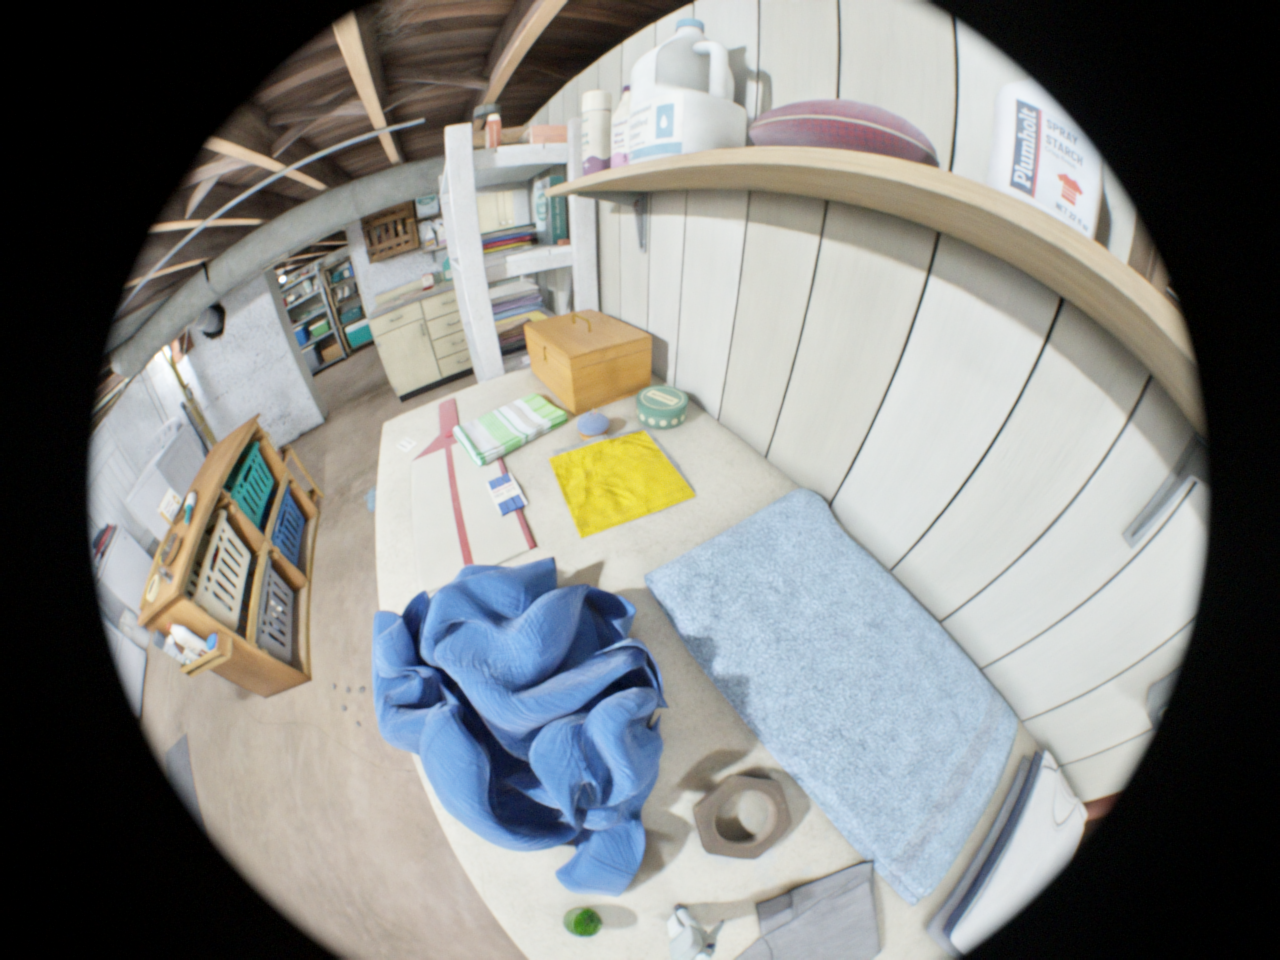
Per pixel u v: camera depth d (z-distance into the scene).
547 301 1.411
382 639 0.287
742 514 0.551
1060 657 0.173
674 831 0.231
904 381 0.346
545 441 0.676
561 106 0.593
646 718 0.288
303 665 0.878
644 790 0.254
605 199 0.545
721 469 0.627
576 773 0.213
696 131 0.257
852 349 0.397
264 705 0.638
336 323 3.392
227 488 0.875
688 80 0.219
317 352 3.321
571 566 0.475
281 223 0.543
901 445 0.386
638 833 0.216
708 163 0.228
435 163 0.886
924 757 0.233
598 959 0.095
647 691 0.275
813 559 0.463
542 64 0.433
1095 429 0.122
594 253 0.832
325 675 0.887
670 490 0.581
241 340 1.227
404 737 0.220
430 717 0.234
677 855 0.209
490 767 0.240
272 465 1.141
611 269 0.840
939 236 0.225
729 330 0.592
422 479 0.588
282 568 1.017
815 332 0.438
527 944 0.099
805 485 0.588
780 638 0.380
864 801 0.213
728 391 0.672
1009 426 0.231
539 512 0.544
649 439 0.679
